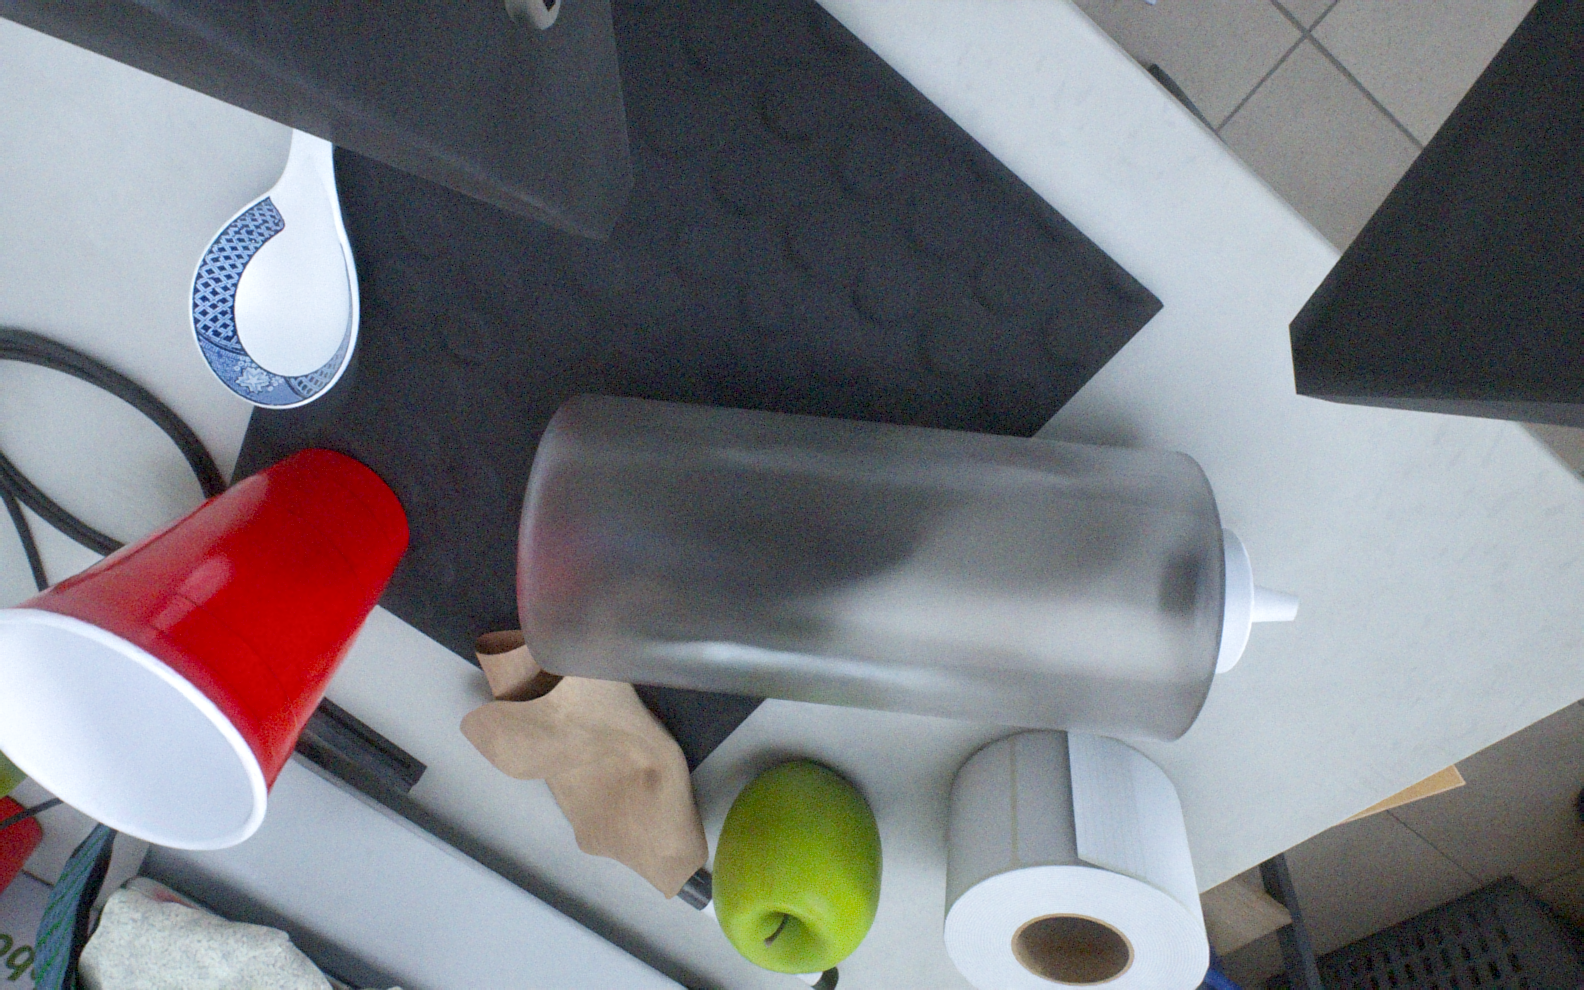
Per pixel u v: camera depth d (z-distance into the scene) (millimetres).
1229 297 258
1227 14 947
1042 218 251
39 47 286
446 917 438
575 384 310
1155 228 252
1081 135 243
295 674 282
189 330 335
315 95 55
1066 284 260
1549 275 69
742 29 240
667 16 242
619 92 107
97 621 243
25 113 299
